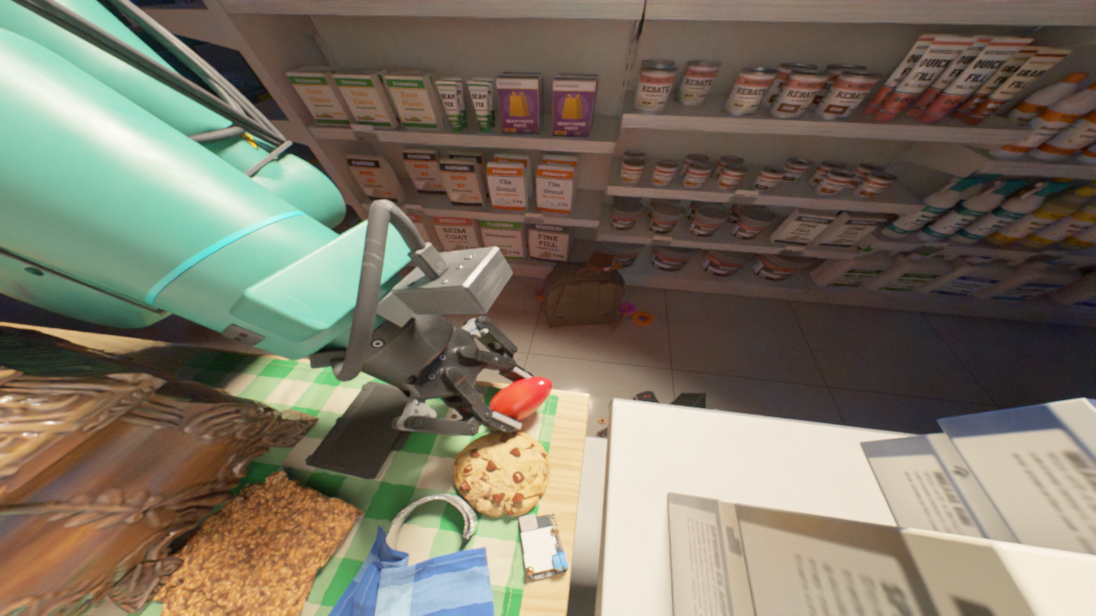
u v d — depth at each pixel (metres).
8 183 0.111
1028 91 0.897
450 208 1.283
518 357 1.326
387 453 0.275
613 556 0.237
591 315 1.341
